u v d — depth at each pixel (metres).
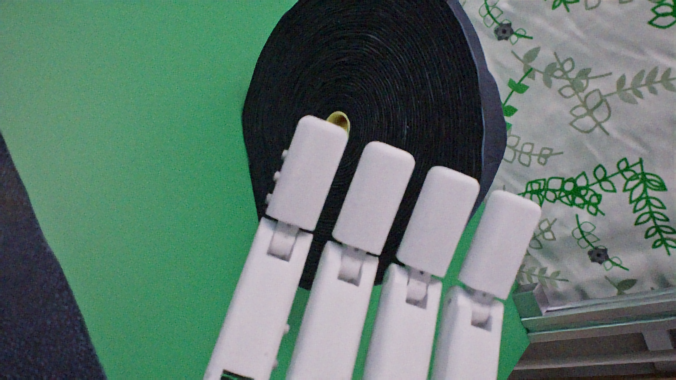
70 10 0.377
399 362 0.126
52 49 0.358
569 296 0.724
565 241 0.703
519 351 0.704
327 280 0.130
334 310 0.127
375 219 0.133
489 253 0.137
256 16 0.523
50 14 0.365
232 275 0.410
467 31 0.305
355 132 0.362
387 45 0.340
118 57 0.395
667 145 0.597
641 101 0.600
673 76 0.573
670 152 0.597
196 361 0.366
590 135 0.646
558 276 0.726
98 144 0.362
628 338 1.182
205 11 0.475
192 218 0.399
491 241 0.137
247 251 0.428
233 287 0.407
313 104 0.394
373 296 0.523
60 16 0.370
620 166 0.637
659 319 0.613
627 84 0.606
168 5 0.445
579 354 1.272
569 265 0.715
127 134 0.381
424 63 0.319
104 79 0.381
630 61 0.600
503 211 0.136
